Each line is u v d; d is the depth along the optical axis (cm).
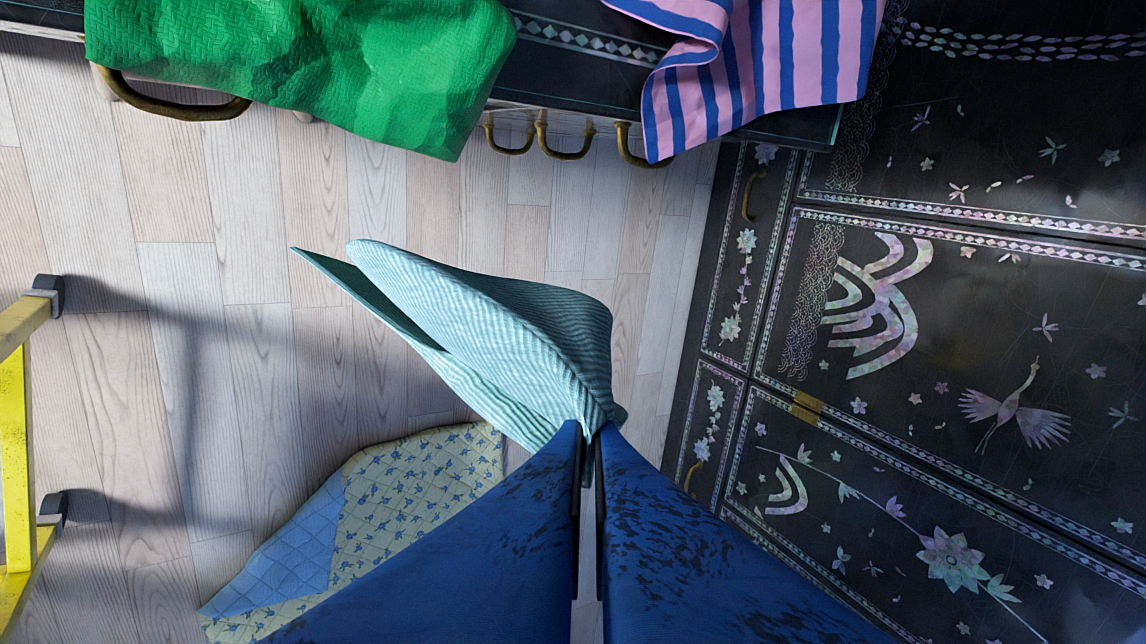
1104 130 75.0
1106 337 76.7
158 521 102.9
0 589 73.5
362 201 101.6
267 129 90.2
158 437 97.9
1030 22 80.9
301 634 6.0
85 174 80.6
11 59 72.9
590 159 123.3
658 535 8.1
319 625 6.1
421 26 31.9
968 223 90.3
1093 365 78.1
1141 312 73.4
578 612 180.5
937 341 96.1
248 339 99.9
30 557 76.7
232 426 103.7
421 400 122.7
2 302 80.9
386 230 105.7
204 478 104.4
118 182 82.9
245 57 30.4
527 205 119.3
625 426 160.5
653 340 154.0
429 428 126.3
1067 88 77.9
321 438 113.7
